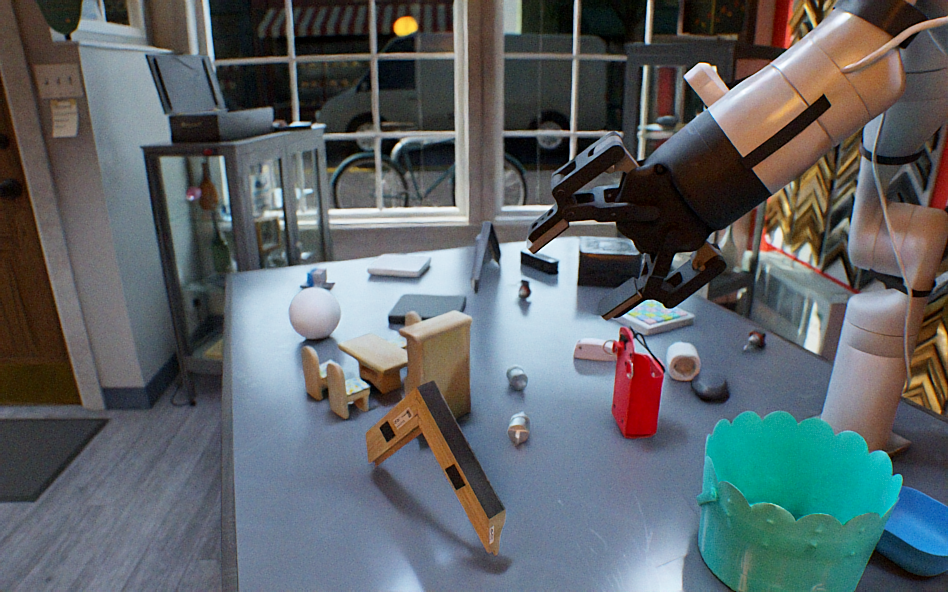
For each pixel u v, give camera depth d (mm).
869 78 331
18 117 2078
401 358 943
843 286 2476
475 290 1393
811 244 2662
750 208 397
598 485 738
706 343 1131
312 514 688
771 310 2737
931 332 1945
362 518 683
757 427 662
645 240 440
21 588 1596
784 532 510
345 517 684
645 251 447
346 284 1464
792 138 354
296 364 1058
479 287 1439
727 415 885
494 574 602
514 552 632
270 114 2440
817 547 504
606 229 3247
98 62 2157
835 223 2470
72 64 2038
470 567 612
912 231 665
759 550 531
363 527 669
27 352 2443
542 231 449
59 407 2543
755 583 545
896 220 680
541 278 1500
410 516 688
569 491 728
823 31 345
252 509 693
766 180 375
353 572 604
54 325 2393
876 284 2250
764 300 2800
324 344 1137
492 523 607
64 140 2134
